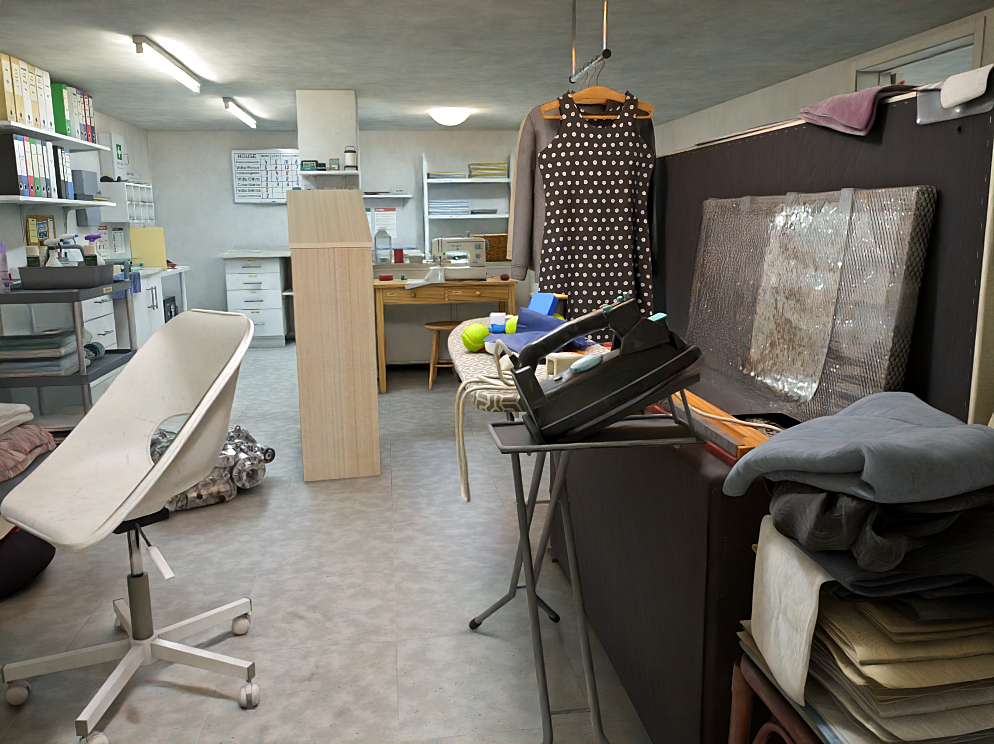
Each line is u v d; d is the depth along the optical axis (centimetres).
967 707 102.2
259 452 358.1
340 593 257.7
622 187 288.9
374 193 801.9
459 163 818.9
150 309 563.8
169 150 781.6
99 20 358.7
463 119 667.3
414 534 305.5
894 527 105.4
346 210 381.1
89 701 201.1
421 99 603.6
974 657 101.0
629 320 130.2
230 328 208.9
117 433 217.0
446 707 196.4
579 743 182.1
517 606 247.3
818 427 120.2
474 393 145.6
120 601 232.6
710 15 365.9
